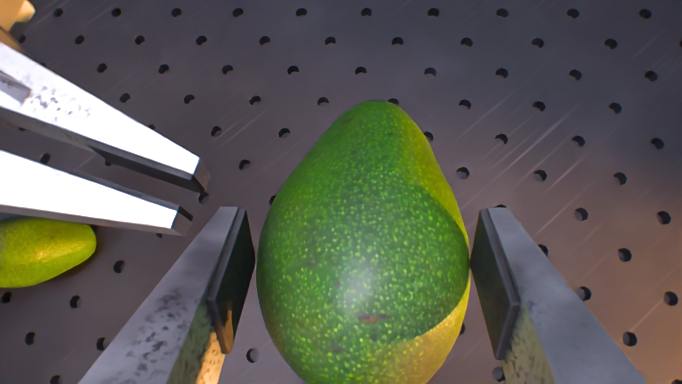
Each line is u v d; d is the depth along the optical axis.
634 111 0.443
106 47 0.513
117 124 0.130
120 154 0.130
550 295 0.092
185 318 0.089
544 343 0.082
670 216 0.414
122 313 0.431
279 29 0.501
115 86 0.499
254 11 0.510
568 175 0.432
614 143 0.436
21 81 0.128
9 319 0.438
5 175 0.123
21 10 0.159
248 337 0.416
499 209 0.117
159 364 0.081
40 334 0.432
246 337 0.416
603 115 0.445
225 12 0.513
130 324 0.088
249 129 0.472
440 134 0.453
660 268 0.403
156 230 0.139
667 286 0.398
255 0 0.514
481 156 0.444
